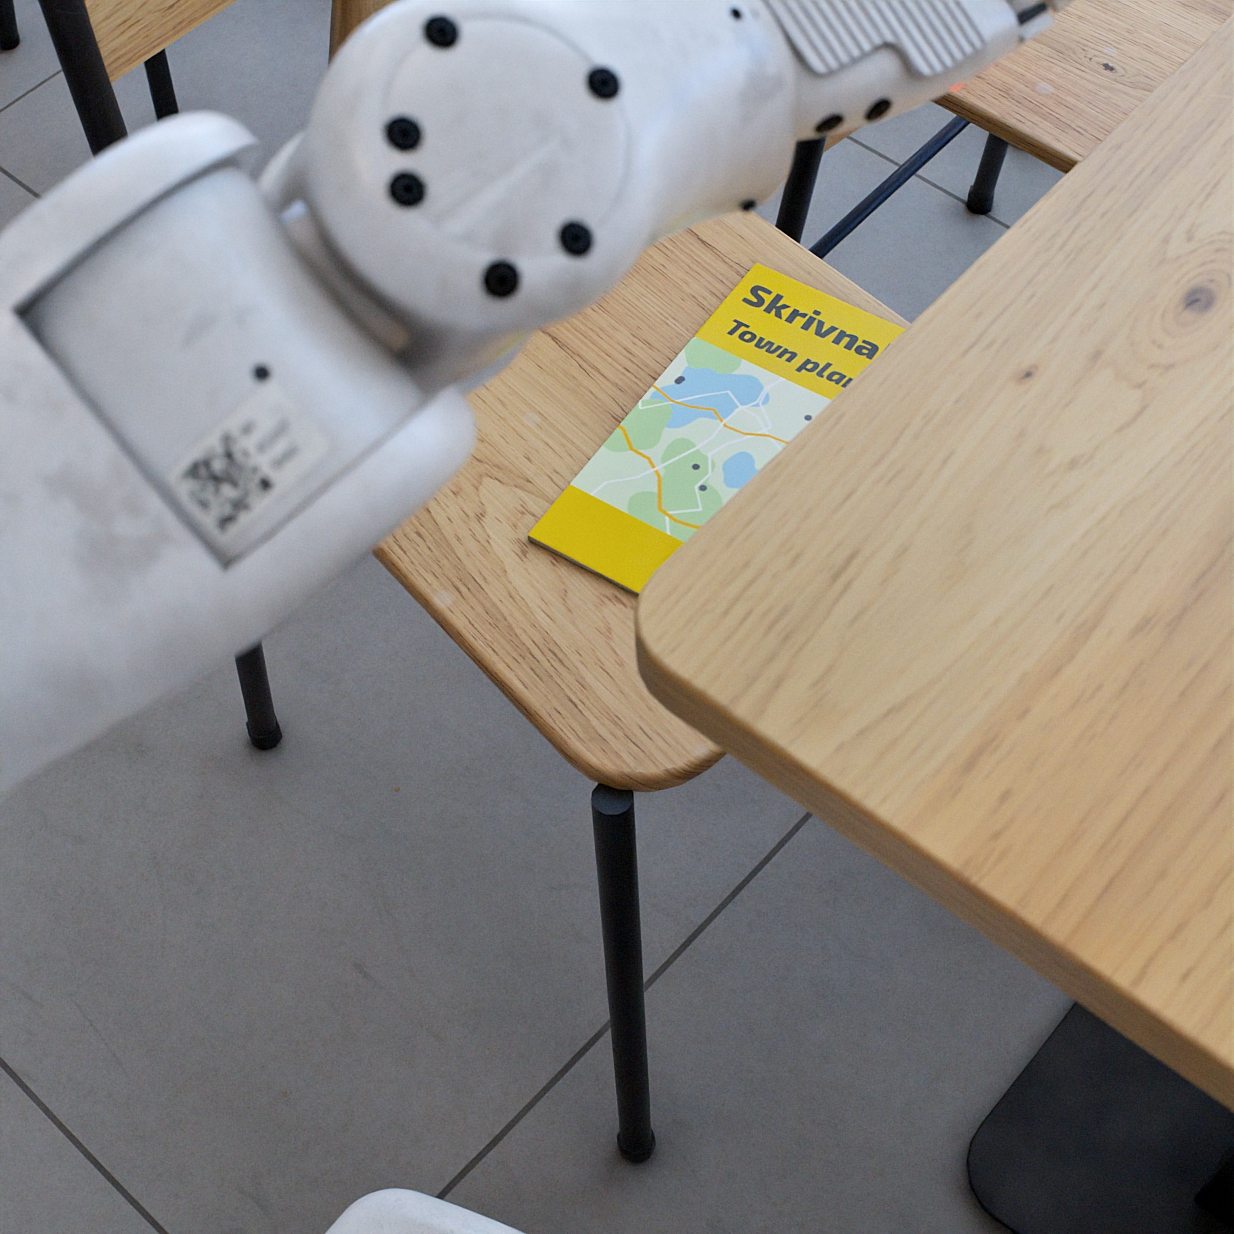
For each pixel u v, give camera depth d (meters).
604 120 0.384
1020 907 0.574
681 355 1.076
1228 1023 0.549
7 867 1.404
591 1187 1.261
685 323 1.097
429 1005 1.340
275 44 1.959
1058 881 0.578
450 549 1.007
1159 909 0.572
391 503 0.366
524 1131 1.285
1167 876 0.578
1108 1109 1.272
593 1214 1.250
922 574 0.645
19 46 1.978
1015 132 1.196
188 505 0.364
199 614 0.355
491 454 1.043
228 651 0.367
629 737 0.939
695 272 1.121
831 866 1.398
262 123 1.883
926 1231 1.238
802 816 1.423
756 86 0.413
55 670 0.350
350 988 1.347
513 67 0.377
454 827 1.422
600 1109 1.293
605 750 0.935
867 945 1.361
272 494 0.362
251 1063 1.314
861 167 1.828
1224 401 0.689
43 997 1.343
